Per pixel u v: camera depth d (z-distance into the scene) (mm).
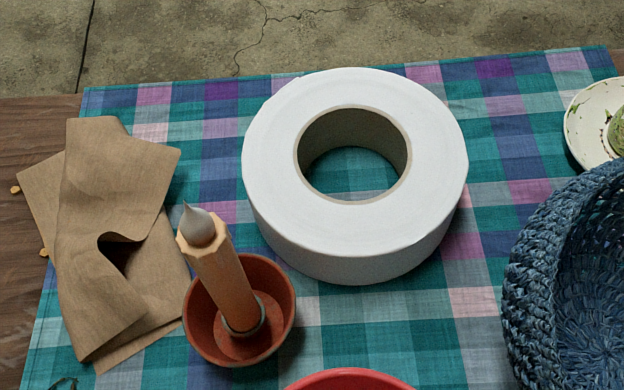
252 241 404
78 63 1496
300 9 1553
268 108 399
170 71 1463
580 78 462
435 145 374
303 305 378
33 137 468
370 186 422
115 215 409
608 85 441
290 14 1545
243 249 402
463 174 361
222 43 1504
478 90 463
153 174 410
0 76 1486
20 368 371
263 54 1475
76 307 357
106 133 420
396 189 359
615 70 464
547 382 247
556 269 249
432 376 350
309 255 350
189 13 1571
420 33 1477
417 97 395
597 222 340
